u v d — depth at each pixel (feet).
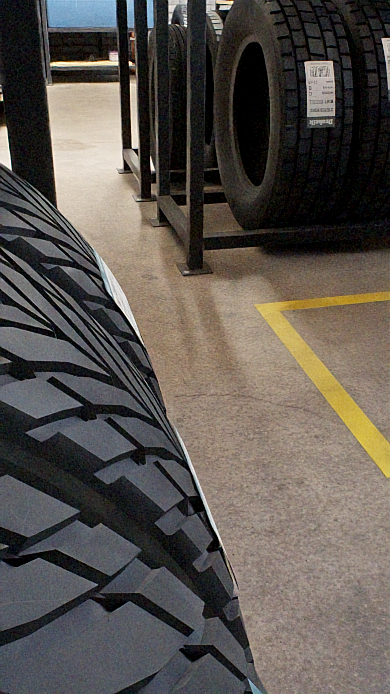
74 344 1.126
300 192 5.918
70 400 0.940
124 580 0.740
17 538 0.623
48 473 0.855
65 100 15.360
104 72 19.696
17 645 0.535
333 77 5.462
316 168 5.721
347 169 5.971
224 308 5.534
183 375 4.578
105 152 10.638
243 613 2.846
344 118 5.561
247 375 4.585
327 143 5.642
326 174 5.787
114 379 1.189
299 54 5.411
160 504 0.967
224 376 4.571
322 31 5.520
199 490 1.268
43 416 0.856
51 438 0.850
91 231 7.230
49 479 0.857
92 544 0.703
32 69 1.958
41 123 2.033
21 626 0.531
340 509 3.417
